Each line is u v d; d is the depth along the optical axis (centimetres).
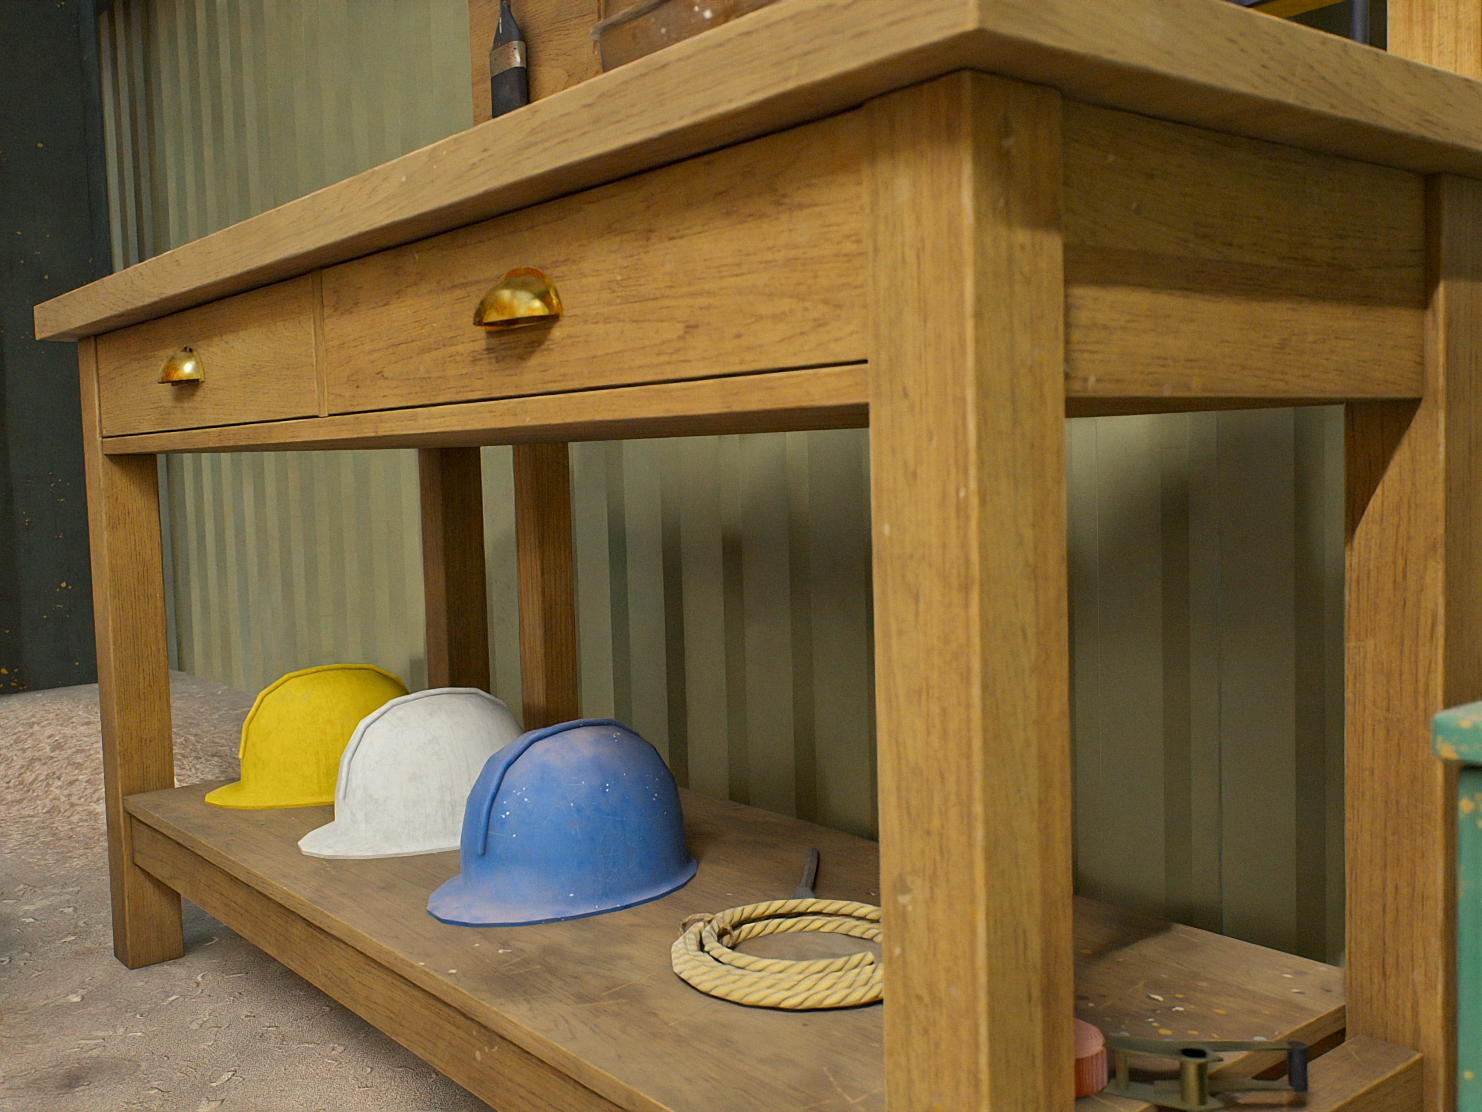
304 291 126.3
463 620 211.5
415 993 119.6
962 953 68.7
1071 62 64.7
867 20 64.0
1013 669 68.4
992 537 67.1
